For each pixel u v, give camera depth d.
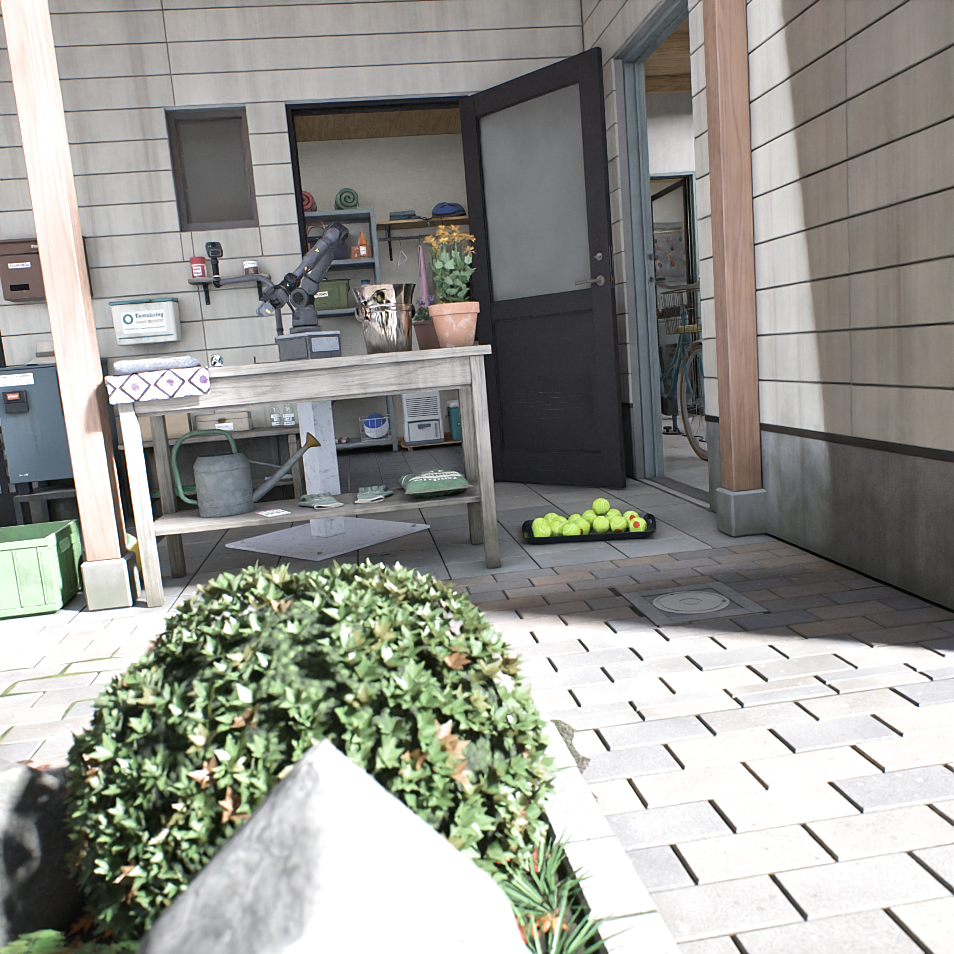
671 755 1.513
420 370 2.769
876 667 1.801
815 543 2.711
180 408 2.687
